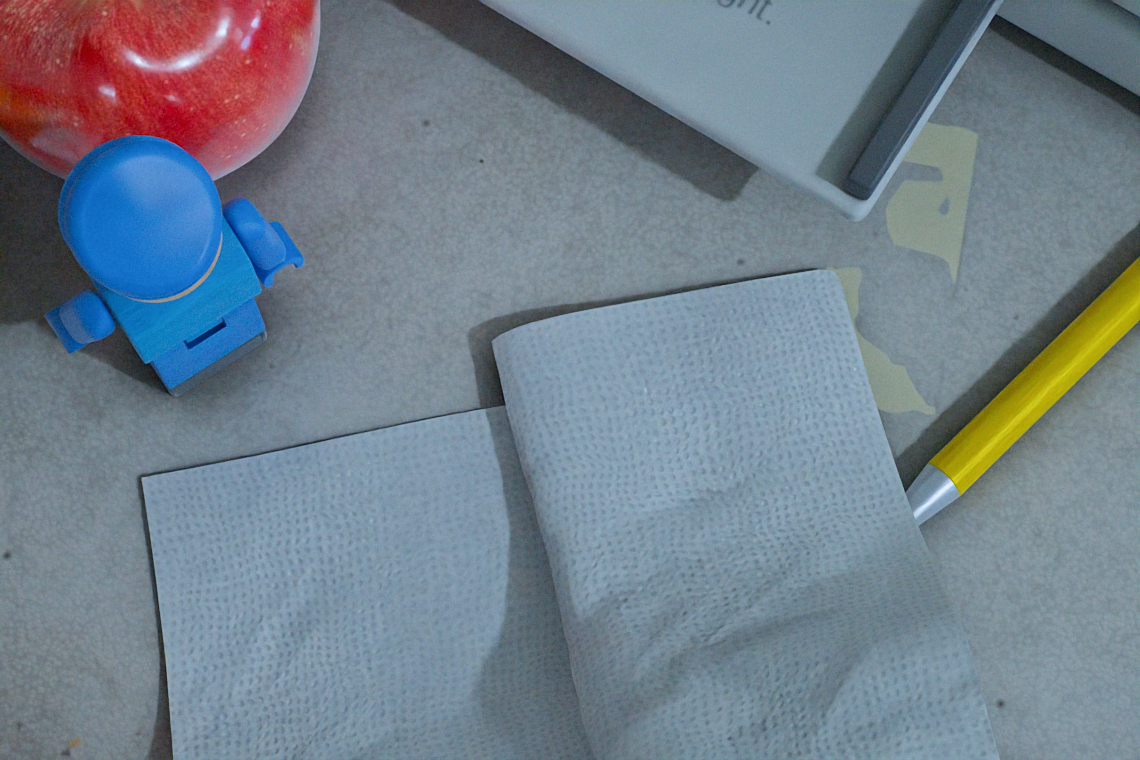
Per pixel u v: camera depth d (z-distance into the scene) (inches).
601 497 19.66
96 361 20.42
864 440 19.94
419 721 19.19
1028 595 19.96
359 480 20.12
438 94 21.05
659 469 19.82
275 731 19.38
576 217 20.77
